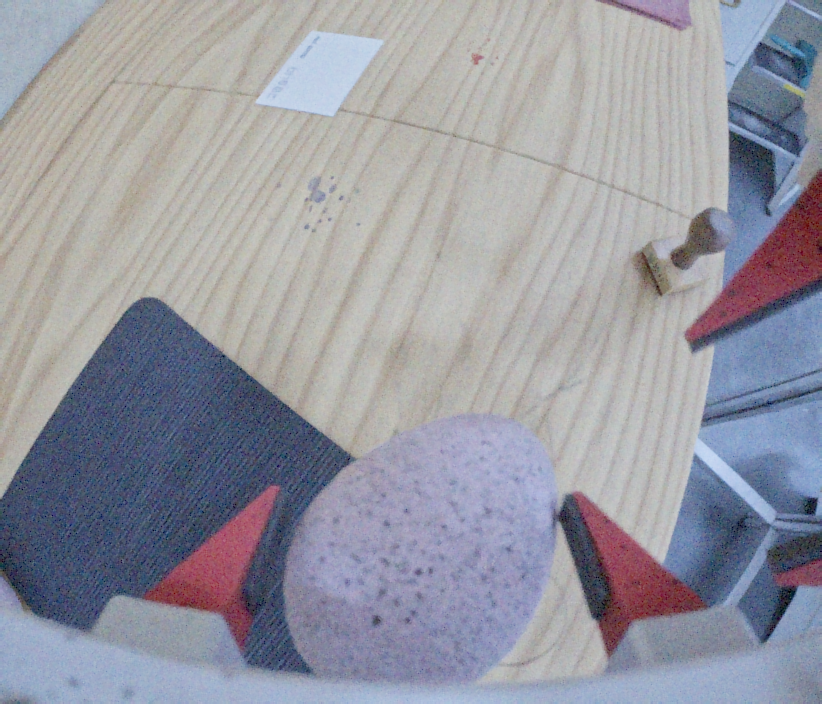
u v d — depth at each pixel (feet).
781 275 0.190
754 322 0.203
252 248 0.900
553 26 1.051
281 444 0.783
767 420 3.477
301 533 0.298
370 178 0.928
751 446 3.431
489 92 0.983
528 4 1.084
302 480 0.765
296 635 0.272
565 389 0.791
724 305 0.211
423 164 0.931
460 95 0.983
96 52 0.993
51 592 0.722
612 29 1.047
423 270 0.865
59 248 0.945
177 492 0.768
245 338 0.849
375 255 0.879
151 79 1.085
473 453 0.297
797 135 3.478
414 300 0.850
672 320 0.813
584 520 0.278
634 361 0.797
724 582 3.146
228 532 0.265
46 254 0.944
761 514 2.863
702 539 3.265
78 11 0.913
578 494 0.302
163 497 0.767
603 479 0.746
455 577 0.244
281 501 0.300
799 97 3.654
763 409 2.028
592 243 0.863
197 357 0.834
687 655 0.167
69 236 0.951
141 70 1.104
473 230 0.882
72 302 0.900
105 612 0.189
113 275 0.909
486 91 0.984
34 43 0.844
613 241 0.863
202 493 0.766
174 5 1.160
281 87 1.019
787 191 3.813
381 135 0.960
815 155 0.171
